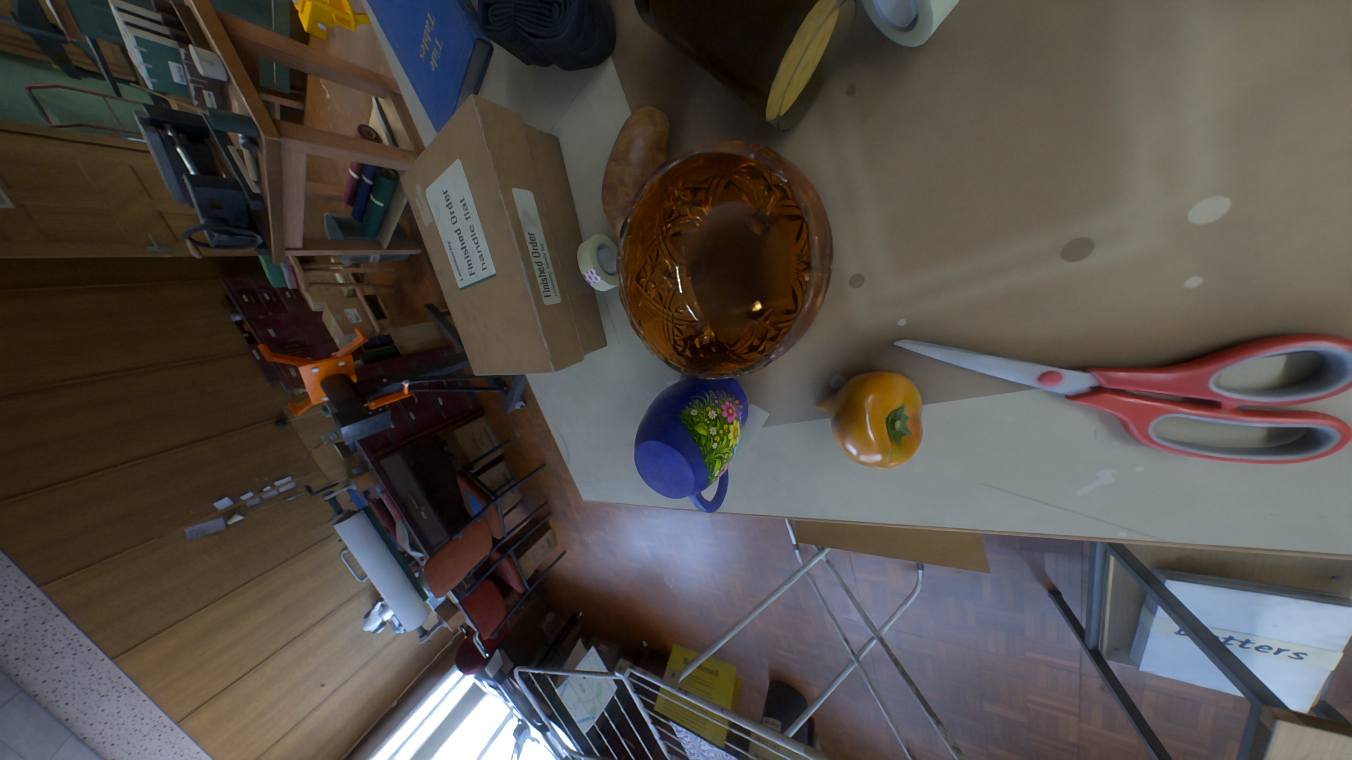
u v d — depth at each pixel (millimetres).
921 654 1142
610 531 2038
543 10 225
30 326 2222
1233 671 397
